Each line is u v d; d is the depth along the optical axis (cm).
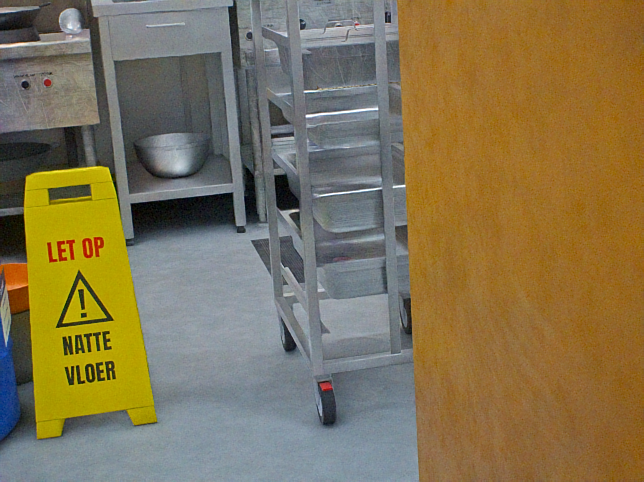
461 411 137.3
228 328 322.6
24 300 283.2
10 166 407.4
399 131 244.5
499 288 118.1
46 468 242.6
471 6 116.5
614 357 92.0
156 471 237.7
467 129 122.4
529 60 102.6
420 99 139.1
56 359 258.0
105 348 260.0
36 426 264.5
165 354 305.4
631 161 85.0
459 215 128.9
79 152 481.5
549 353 106.2
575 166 95.3
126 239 418.8
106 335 260.2
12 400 259.8
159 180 434.7
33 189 258.1
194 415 264.7
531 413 113.0
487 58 113.6
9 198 408.8
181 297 353.8
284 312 288.3
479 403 129.7
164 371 293.3
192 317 334.2
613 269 90.3
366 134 243.2
